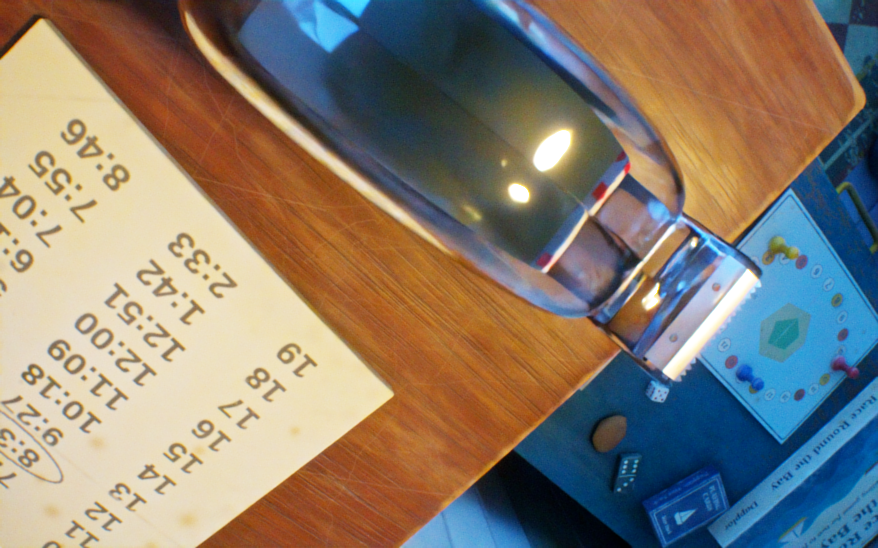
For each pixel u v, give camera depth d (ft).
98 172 0.402
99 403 0.454
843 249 2.217
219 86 0.411
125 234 0.418
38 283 0.417
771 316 2.233
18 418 0.446
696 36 0.457
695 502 2.397
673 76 0.464
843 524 2.551
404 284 0.480
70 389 0.446
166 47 0.397
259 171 0.434
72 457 0.464
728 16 0.456
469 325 0.500
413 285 0.481
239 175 0.433
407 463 0.532
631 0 0.440
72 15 0.379
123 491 0.481
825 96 0.491
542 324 0.512
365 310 0.481
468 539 2.159
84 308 0.429
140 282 0.431
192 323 0.447
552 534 2.927
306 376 0.476
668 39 0.454
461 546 2.070
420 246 0.472
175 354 0.452
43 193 0.399
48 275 0.417
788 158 0.504
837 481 2.443
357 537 0.549
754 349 2.267
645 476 2.385
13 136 0.384
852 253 2.231
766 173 0.504
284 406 0.481
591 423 2.253
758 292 2.188
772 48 0.470
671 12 0.448
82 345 0.437
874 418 2.365
